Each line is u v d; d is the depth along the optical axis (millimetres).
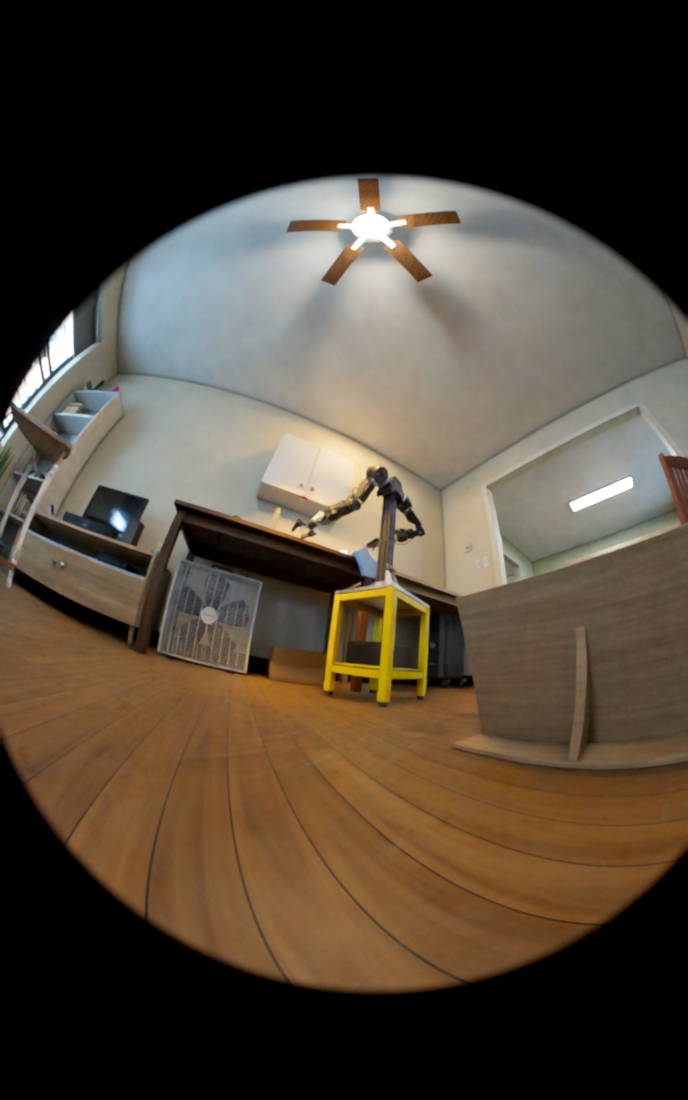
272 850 78
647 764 86
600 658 226
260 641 1494
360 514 2256
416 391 1810
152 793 75
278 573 1603
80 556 563
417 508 2773
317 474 1820
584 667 229
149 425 1146
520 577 4137
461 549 2616
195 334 886
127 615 721
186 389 1376
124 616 708
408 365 1545
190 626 953
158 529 1196
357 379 1725
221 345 1126
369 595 980
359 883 61
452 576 2641
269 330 1120
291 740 328
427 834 118
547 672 298
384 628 884
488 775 223
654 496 1867
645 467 1557
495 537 2226
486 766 253
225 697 502
